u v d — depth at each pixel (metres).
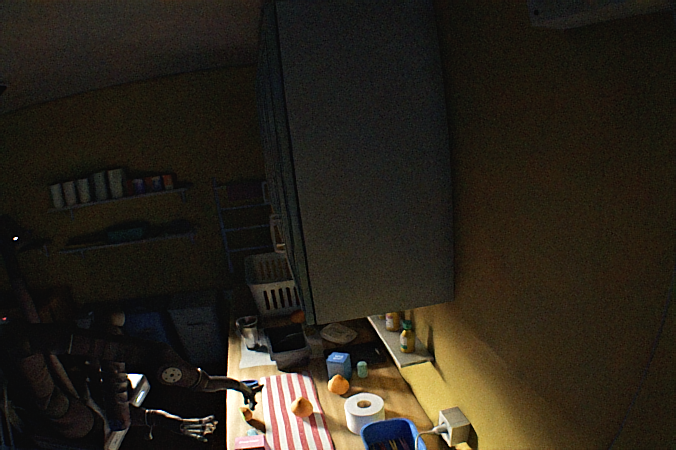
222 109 2.873
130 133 2.778
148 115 2.768
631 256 0.390
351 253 0.828
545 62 0.464
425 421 1.176
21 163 2.626
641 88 0.325
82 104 2.621
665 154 0.318
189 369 0.892
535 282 0.593
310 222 0.793
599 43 0.360
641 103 0.331
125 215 2.948
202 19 1.452
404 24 0.711
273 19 0.666
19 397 1.016
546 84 0.476
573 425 0.502
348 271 0.838
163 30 1.500
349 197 0.793
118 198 2.658
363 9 0.688
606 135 0.397
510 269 0.662
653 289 0.359
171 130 2.840
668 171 0.319
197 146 2.917
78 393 1.216
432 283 0.886
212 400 2.587
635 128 0.350
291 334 1.717
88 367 1.226
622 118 0.365
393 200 0.812
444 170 0.815
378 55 0.722
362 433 1.046
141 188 2.713
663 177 0.327
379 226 0.823
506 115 0.589
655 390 0.349
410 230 0.838
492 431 0.772
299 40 0.686
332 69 0.714
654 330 0.358
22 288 0.999
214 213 3.091
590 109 0.411
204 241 3.138
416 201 0.823
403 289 0.876
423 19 0.714
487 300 0.757
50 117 2.585
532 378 0.618
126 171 2.854
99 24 1.193
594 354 0.463
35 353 0.773
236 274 3.267
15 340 0.694
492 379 0.764
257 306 1.983
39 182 2.710
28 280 2.901
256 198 3.123
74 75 1.949
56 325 0.772
